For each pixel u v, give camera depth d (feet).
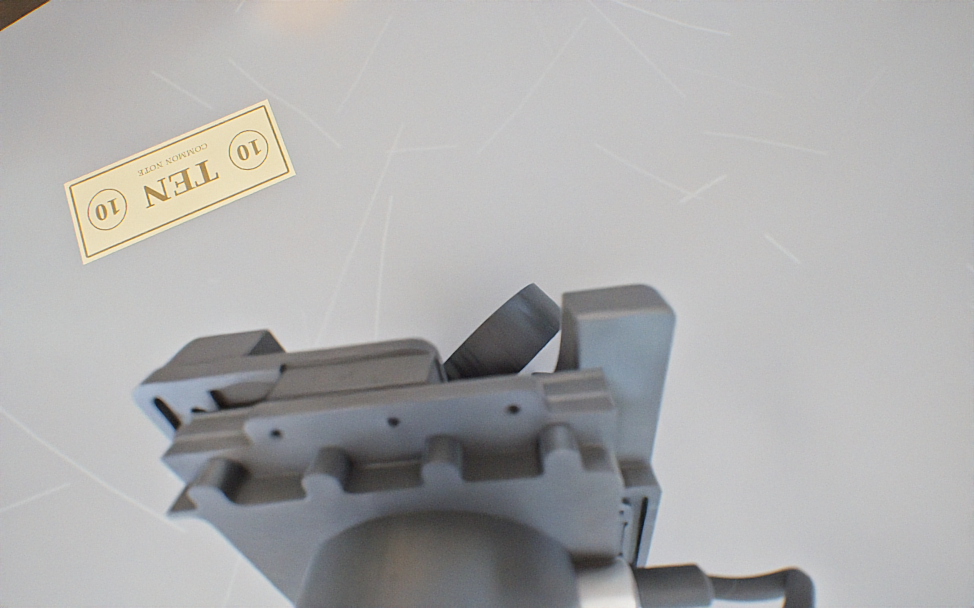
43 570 0.743
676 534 0.705
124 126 0.918
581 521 0.233
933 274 0.770
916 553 0.683
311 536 0.236
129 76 0.944
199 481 0.208
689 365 0.759
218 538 0.739
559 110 0.874
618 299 0.254
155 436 0.780
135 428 0.785
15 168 0.910
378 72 0.914
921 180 0.807
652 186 0.831
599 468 0.208
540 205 0.834
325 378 0.229
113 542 0.747
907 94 0.844
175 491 0.759
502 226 0.830
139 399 0.246
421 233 0.835
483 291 0.805
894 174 0.812
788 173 0.823
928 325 0.753
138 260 0.853
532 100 0.882
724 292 0.782
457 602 0.187
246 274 0.836
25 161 0.913
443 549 0.206
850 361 0.747
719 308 0.777
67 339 0.827
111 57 0.957
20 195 0.896
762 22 0.893
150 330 0.822
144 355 0.813
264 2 0.966
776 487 0.712
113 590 0.731
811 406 0.735
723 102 0.860
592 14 0.917
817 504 0.704
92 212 0.878
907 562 0.681
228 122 0.905
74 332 0.829
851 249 0.787
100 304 0.838
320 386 0.224
